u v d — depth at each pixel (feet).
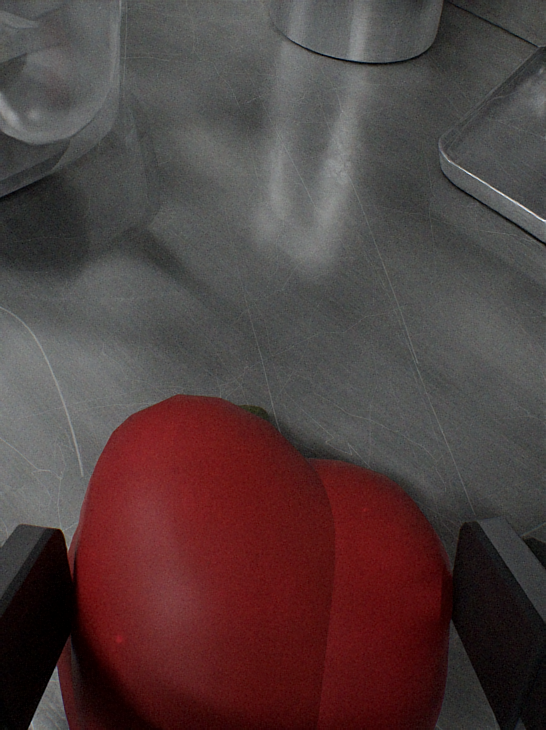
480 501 0.491
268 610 0.239
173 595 0.236
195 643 0.223
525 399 0.566
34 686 0.212
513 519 0.475
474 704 0.347
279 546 0.262
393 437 0.542
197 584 0.241
